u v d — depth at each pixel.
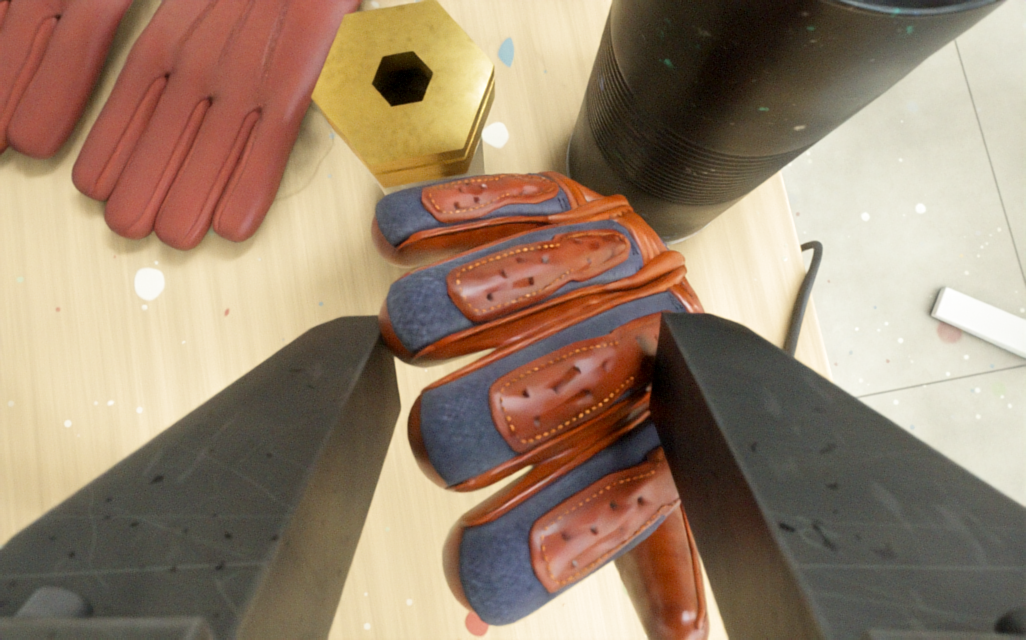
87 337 0.307
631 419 0.119
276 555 0.061
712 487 0.081
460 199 0.124
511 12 0.326
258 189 0.295
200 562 0.060
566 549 0.093
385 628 0.291
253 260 0.311
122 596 0.057
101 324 0.308
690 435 0.091
